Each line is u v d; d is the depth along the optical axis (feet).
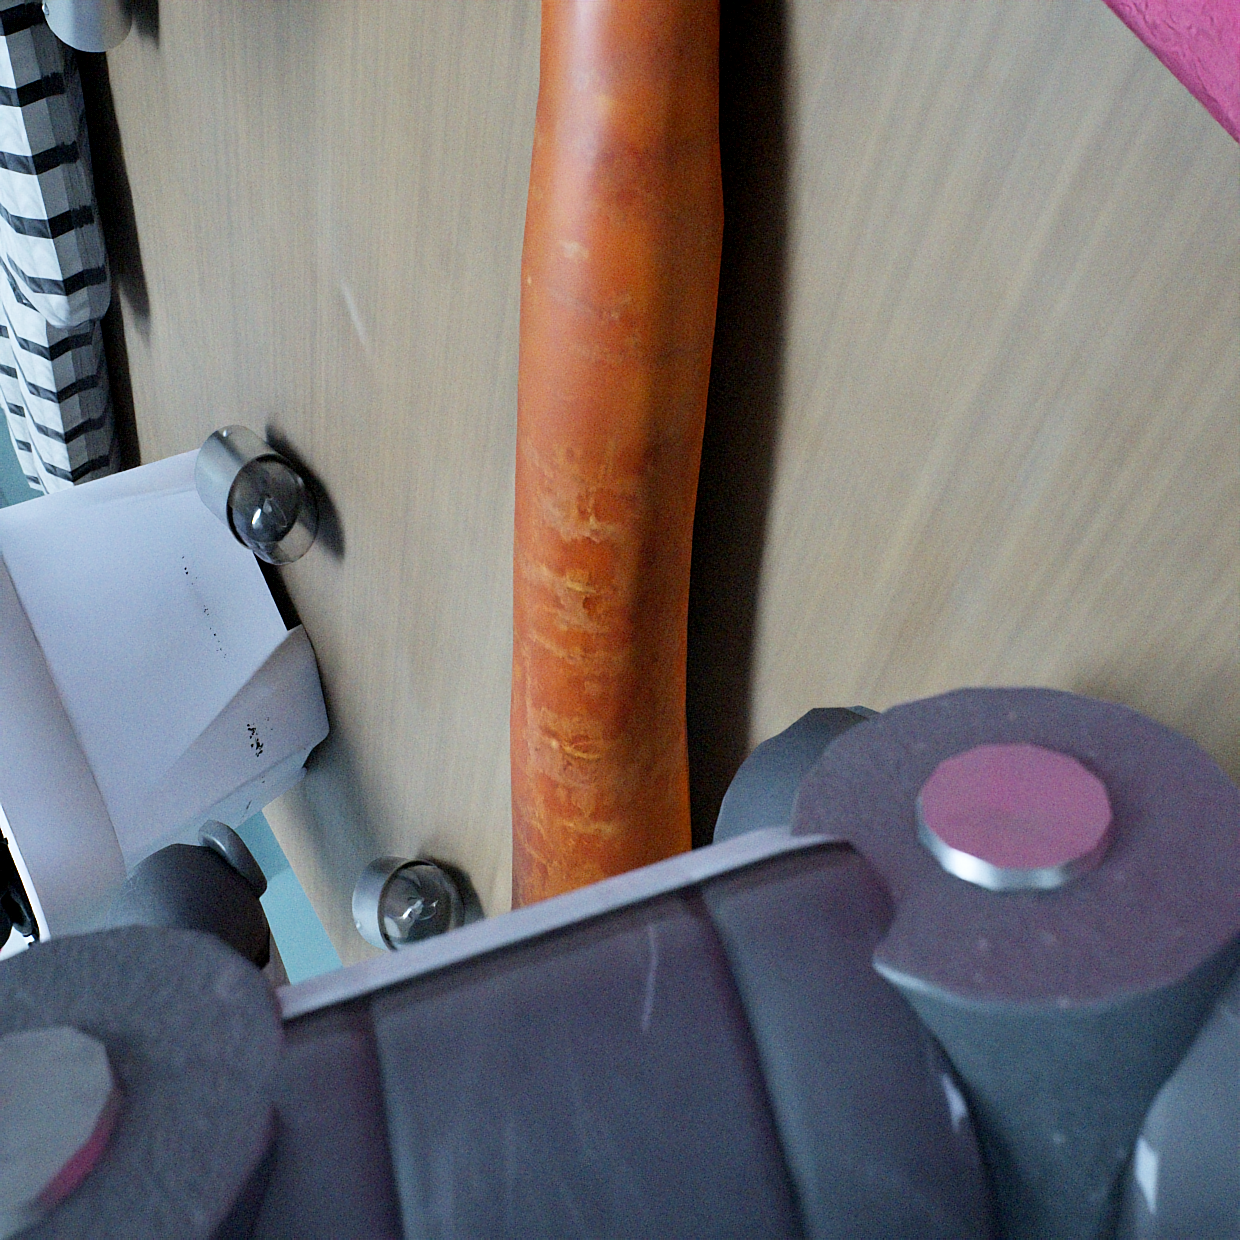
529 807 0.506
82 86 0.927
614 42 0.358
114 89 0.872
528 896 0.529
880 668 0.431
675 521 0.440
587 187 0.376
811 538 0.438
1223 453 0.306
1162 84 0.289
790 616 0.462
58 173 0.893
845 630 0.440
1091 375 0.329
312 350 0.741
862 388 0.396
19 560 0.845
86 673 0.845
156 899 0.465
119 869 0.830
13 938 4.063
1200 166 0.288
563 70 0.369
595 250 0.383
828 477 0.421
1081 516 0.345
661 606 0.456
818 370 0.409
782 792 0.294
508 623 0.650
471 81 0.515
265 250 0.749
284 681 0.904
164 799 0.850
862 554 0.420
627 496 0.424
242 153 0.729
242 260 0.784
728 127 0.406
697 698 0.530
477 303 0.570
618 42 0.358
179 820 0.864
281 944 4.426
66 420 1.085
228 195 0.768
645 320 0.390
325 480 0.792
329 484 0.789
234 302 0.819
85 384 1.077
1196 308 0.300
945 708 0.165
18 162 0.878
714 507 0.477
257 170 0.720
